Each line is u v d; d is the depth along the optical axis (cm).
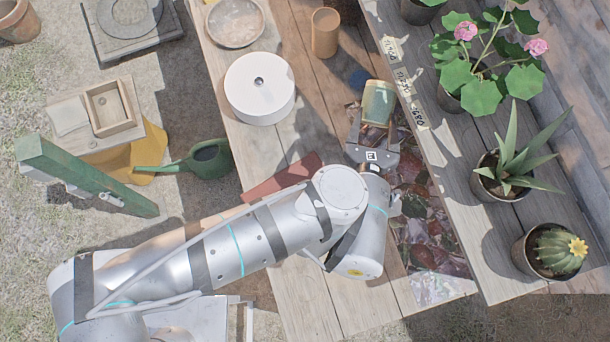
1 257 207.6
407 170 133.4
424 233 128.2
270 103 130.5
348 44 145.3
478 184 86.5
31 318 200.2
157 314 129.4
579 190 90.8
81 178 141.5
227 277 64.1
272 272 125.5
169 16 228.8
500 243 90.0
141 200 190.4
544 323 199.0
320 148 135.5
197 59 235.6
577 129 86.4
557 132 92.5
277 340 197.4
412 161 134.2
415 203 130.6
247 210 62.8
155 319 129.0
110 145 140.3
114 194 164.8
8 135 223.9
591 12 74.1
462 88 76.2
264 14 145.2
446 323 199.2
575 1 76.7
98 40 225.6
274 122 136.7
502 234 90.5
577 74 81.5
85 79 232.6
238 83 132.3
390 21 104.1
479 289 88.6
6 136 224.0
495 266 88.7
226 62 143.6
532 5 87.6
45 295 202.9
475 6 105.2
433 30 103.5
